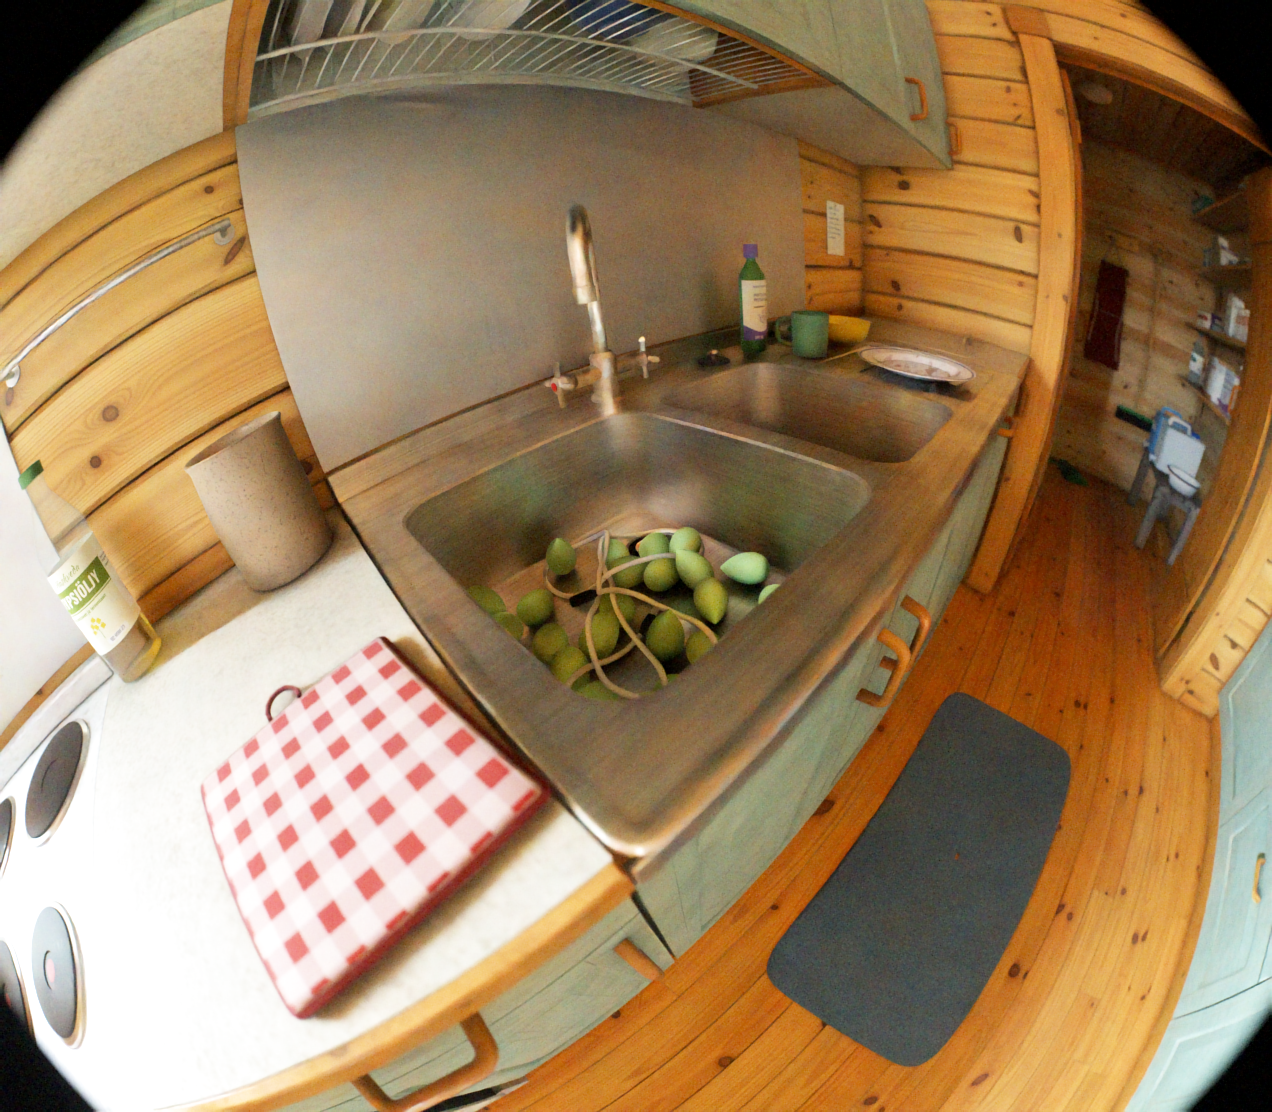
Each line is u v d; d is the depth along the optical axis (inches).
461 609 13.67
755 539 23.60
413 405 22.46
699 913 20.61
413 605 13.97
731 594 22.42
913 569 14.15
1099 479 82.39
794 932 30.87
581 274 15.97
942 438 20.16
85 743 9.23
